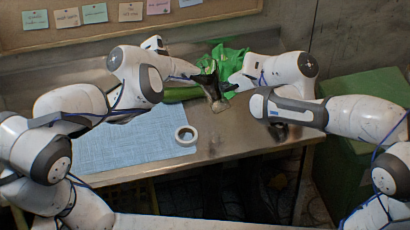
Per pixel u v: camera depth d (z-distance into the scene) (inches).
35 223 91.92
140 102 77.03
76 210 75.60
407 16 110.51
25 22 92.17
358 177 109.49
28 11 91.02
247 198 121.78
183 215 123.52
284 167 130.13
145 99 76.67
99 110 69.82
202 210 124.20
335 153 112.90
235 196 126.09
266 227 92.04
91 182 89.41
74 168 90.61
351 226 74.15
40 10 91.38
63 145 65.53
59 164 64.91
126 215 92.86
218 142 93.60
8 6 89.76
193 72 83.86
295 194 106.21
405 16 110.39
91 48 99.05
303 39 108.44
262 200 121.86
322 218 123.54
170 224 92.12
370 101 67.71
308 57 75.78
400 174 63.46
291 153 130.11
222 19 101.22
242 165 118.27
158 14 96.92
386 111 65.92
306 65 75.32
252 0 99.33
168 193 126.28
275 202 125.43
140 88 76.42
